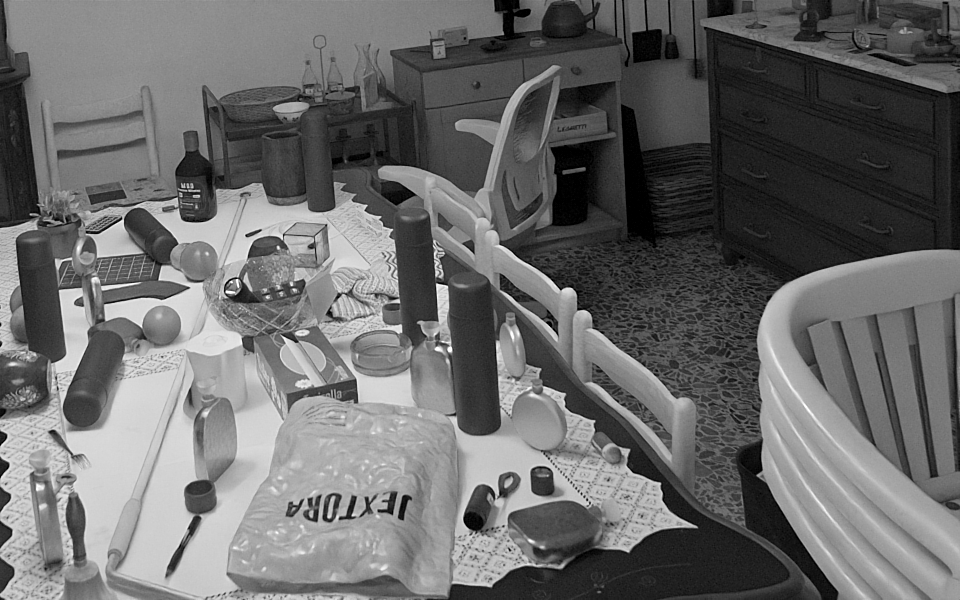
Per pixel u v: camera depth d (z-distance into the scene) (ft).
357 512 5.495
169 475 6.242
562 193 15.770
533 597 5.055
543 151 12.530
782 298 6.296
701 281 14.398
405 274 7.389
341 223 9.745
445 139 15.040
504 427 6.414
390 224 9.633
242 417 6.771
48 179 15.194
